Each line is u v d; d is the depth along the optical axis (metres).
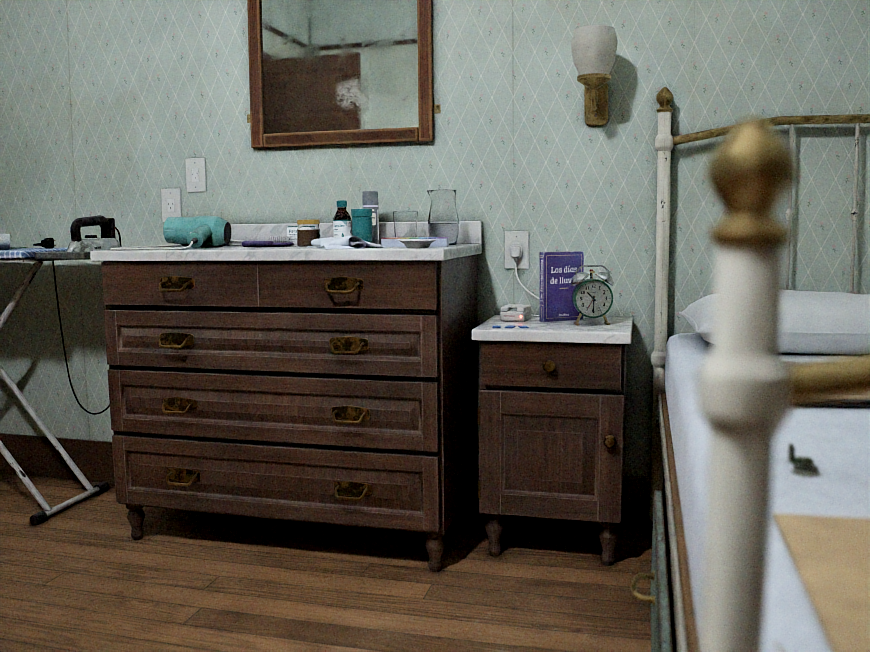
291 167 2.652
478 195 2.511
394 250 2.053
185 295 2.233
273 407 2.208
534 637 1.833
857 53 2.199
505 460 2.216
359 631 1.870
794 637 0.596
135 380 2.307
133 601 2.020
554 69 2.409
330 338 2.140
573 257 2.328
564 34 2.389
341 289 2.116
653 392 2.395
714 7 2.277
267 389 2.205
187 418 2.287
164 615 1.947
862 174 2.233
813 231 2.284
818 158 2.257
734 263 0.452
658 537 1.603
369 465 2.157
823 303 1.886
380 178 2.582
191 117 2.720
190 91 2.710
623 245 2.421
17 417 3.050
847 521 0.817
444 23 2.473
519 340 2.144
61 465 3.019
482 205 2.511
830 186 2.258
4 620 1.908
